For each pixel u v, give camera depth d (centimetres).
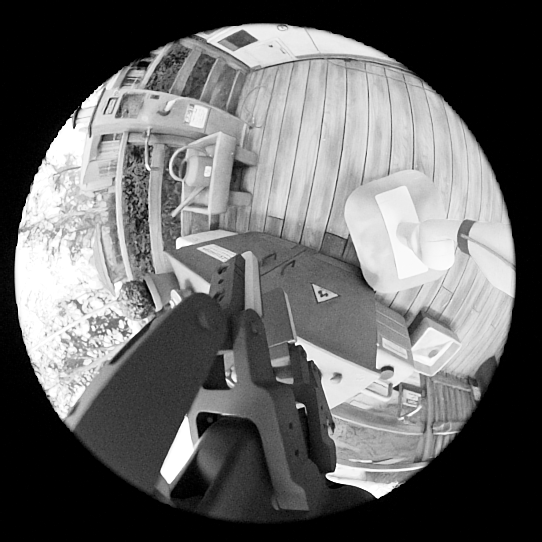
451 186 28.4
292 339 7.2
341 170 68.2
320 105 52.3
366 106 37.3
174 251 60.4
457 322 41.7
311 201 85.9
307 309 40.6
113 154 125.9
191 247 66.8
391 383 41.8
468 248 7.6
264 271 56.4
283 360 6.9
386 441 142.7
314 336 32.2
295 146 75.7
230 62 34.7
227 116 68.8
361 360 26.1
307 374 6.3
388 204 40.9
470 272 31.7
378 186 41.2
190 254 59.9
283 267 54.7
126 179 127.0
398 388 49.6
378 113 36.0
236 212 121.1
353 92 34.9
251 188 105.2
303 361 6.7
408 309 69.0
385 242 47.3
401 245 42.8
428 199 29.7
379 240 48.6
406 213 37.5
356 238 54.0
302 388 5.2
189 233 114.0
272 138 80.5
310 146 70.9
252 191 105.7
